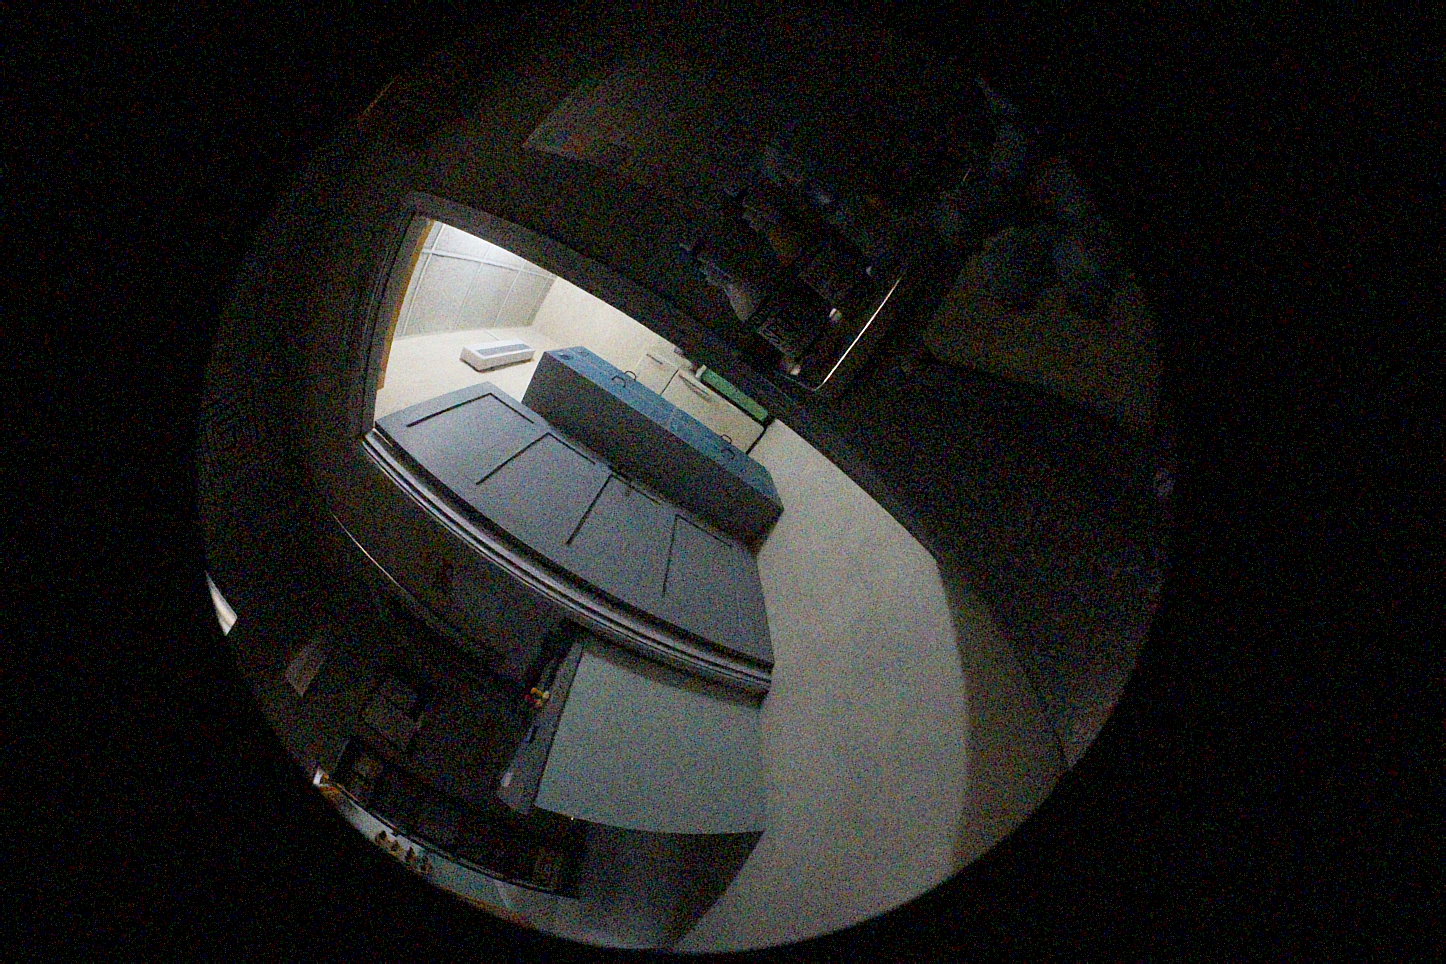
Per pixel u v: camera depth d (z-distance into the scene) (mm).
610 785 540
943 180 178
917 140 274
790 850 388
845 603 1081
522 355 2361
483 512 944
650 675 967
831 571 1268
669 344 3365
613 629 973
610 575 1109
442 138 304
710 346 573
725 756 791
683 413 2274
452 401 1253
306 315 499
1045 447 65
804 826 455
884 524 1135
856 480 708
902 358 197
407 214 420
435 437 1035
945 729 408
